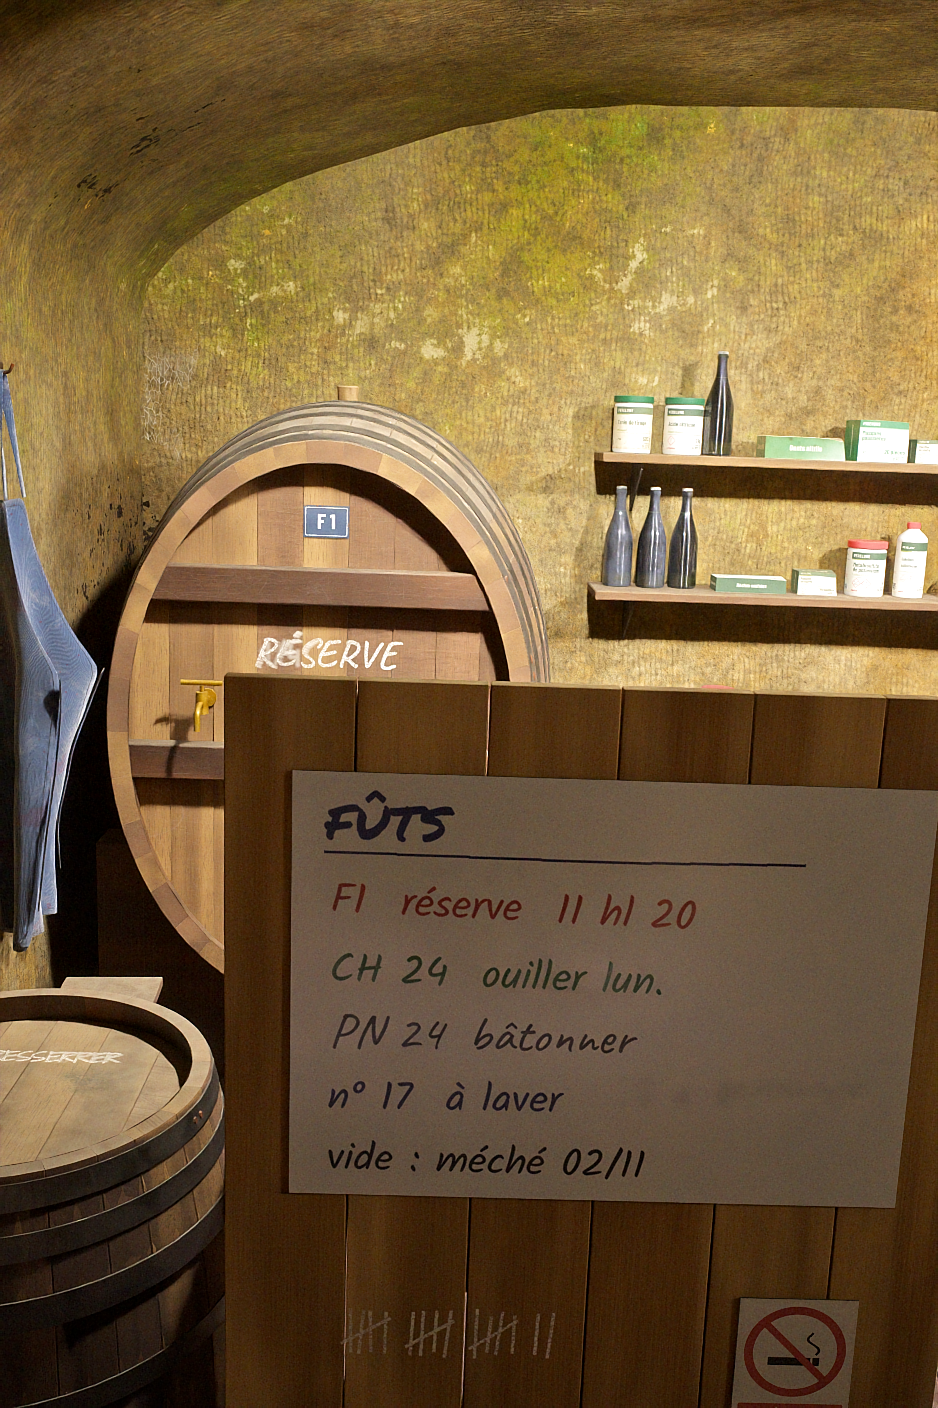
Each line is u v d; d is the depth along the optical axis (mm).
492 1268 1527
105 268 3441
